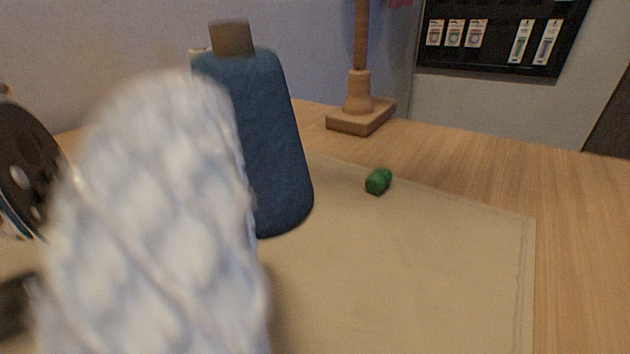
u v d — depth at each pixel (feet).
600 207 0.749
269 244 0.682
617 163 0.930
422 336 0.484
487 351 0.459
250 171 0.602
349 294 0.558
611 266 0.591
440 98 5.965
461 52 5.250
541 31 4.461
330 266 0.618
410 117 6.573
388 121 1.333
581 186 0.832
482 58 5.099
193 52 1.329
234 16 2.031
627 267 0.587
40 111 1.321
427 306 0.530
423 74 5.935
